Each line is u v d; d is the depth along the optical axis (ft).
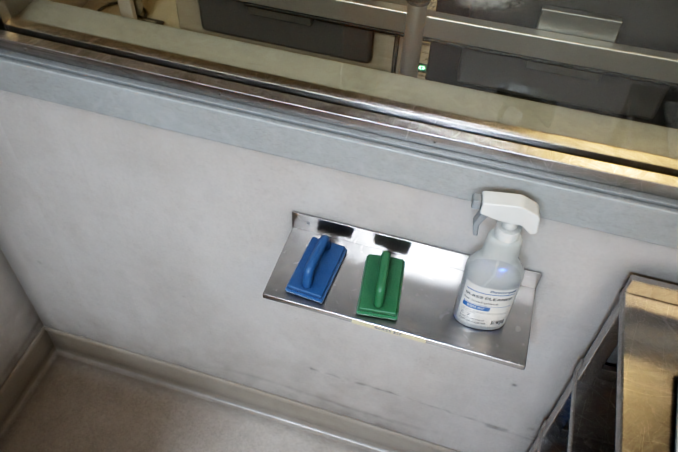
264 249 4.128
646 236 3.082
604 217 3.074
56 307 5.620
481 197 2.868
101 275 4.991
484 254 3.086
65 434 5.711
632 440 2.814
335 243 3.792
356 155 3.259
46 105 3.758
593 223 3.120
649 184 2.951
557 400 4.355
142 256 4.621
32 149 4.100
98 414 5.826
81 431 5.729
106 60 3.422
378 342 4.507
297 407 5.608
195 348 5.403
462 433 5.074
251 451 5.637
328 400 5.359
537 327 3.870
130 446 5.651
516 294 3.268
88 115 3.711
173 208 4.104
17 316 5.566
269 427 5.773
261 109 3.315
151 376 6.030
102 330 5.680
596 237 3.231
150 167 3.879
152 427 5.758
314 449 5.657
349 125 3.222
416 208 3.458
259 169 3.607
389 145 3.192
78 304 5.457
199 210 4.038
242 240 4.129
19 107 3.843
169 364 5.744
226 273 4.456
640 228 3.058
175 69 3.387
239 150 3.545
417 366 4.577
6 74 3.609
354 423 5.498
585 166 2.993
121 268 4.827
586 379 3.821
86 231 4.603
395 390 4.911
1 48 3.574
